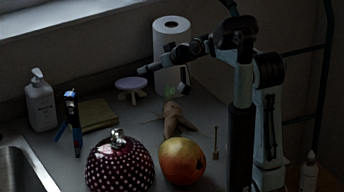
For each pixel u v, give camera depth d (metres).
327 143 2.728
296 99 2.738
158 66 1.715
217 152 1.903
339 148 2.670
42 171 1.886
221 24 1.230
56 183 1.850
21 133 2.029
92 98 2.176
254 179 1.495
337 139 2.664
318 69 2.640
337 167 2.717
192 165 1.768
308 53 2.643
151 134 2.018
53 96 2.001
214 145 1.898
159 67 1.777
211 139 1.993
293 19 2.515
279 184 1.477
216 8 2.309
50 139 2.008
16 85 2.066
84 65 2.154
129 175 1.763
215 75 2.455
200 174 1.792
